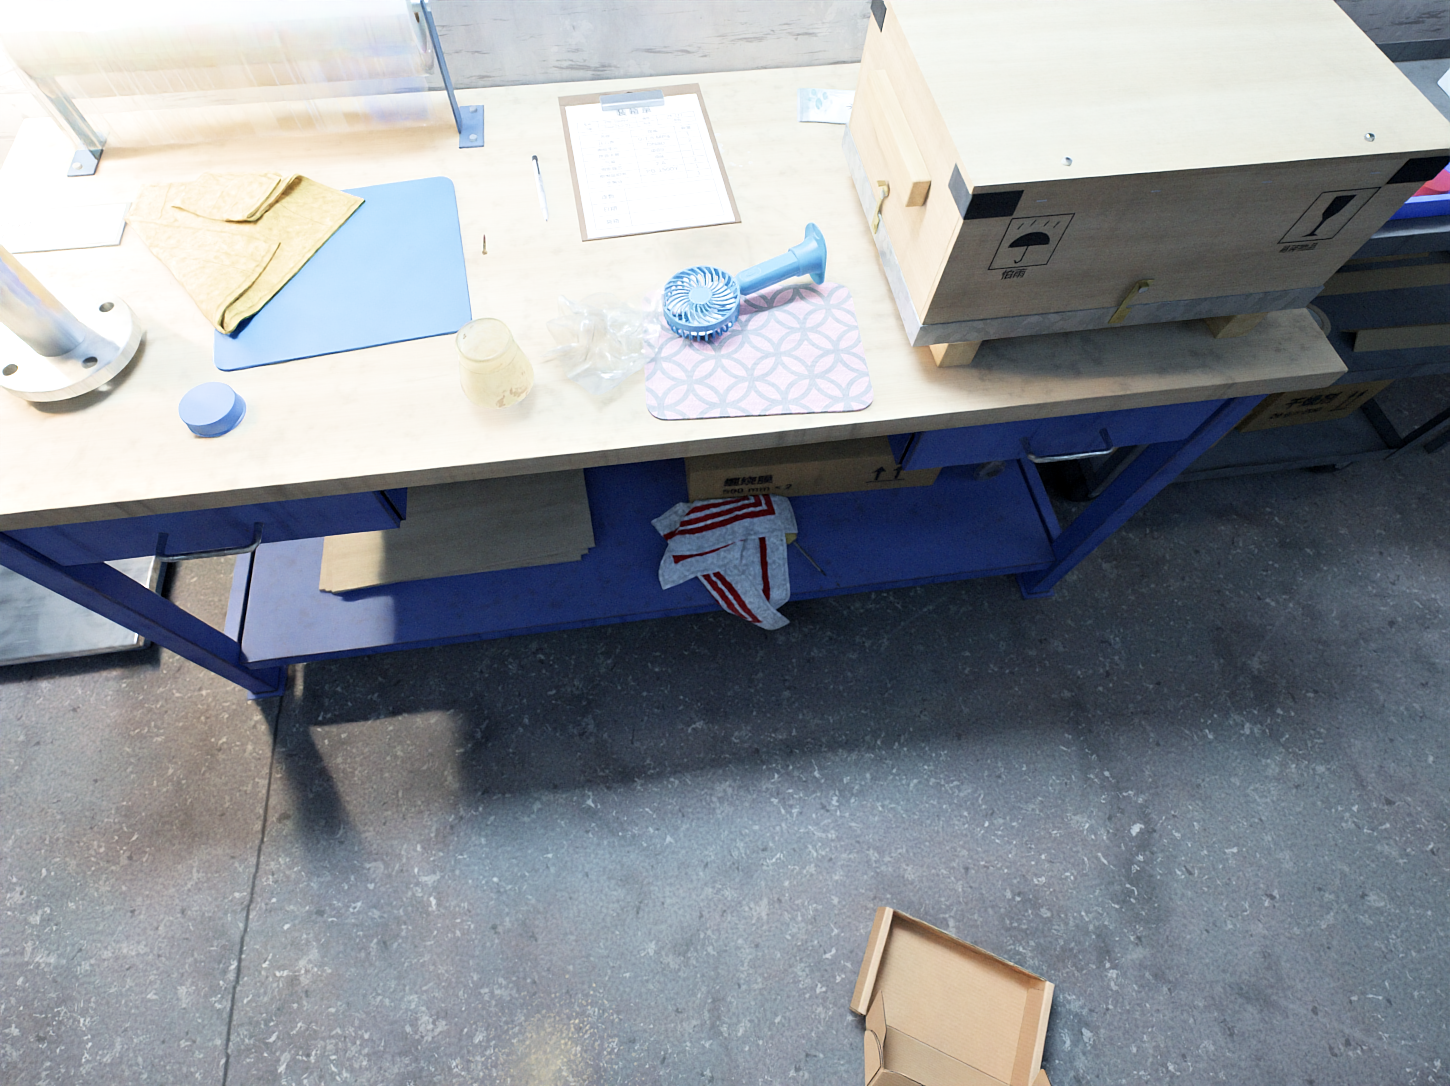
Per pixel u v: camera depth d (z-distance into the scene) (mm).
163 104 1142
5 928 1324
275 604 1448
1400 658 1608
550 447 867
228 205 1010
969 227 740
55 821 1407
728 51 1191
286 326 939
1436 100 1239
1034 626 1627
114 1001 1276
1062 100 755
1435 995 1317
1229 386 938
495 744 1488
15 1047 1244
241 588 1466
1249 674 1585
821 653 1589
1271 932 1358
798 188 1085
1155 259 819
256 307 946
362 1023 1268
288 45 951
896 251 910
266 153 1099
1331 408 1688
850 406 897
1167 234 787
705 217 1047
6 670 1539
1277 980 1323
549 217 1047
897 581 1501
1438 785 1485
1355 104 761
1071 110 748
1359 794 1474
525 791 1448
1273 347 959
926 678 1568
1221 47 804
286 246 999
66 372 860
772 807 1442
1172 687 1569
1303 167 732
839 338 947
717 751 1490
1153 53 797
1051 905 1372
